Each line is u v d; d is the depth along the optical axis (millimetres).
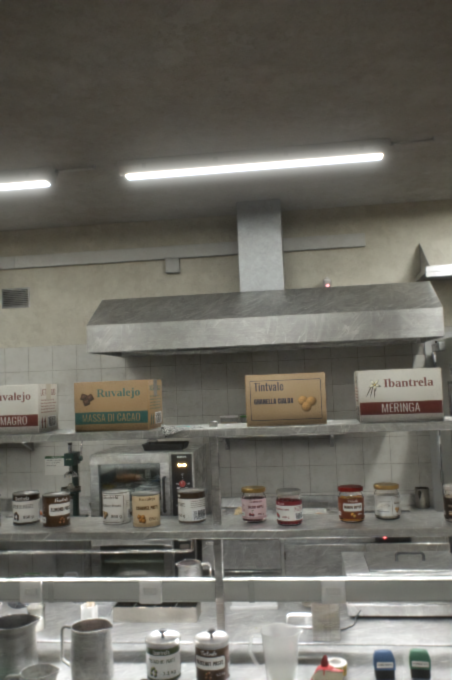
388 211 4964
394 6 2338
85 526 2401
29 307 5278
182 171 3773
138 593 2352
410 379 2231
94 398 2369
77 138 3443
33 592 2393
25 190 4290
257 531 2230
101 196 4490
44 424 2443
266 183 4345
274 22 2411
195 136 3480
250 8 2315
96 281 5220
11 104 3007
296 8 2326
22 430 2395
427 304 4114
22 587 2398
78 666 2048
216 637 2094
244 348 4953
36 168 3856
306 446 4922
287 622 2515
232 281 5082
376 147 3615
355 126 3430
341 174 4219
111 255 5173
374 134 3552
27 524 2458
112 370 5147
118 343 4306
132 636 2451
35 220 5047
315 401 2274
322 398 2274
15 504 2468
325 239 4968
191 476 4311
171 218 5148
